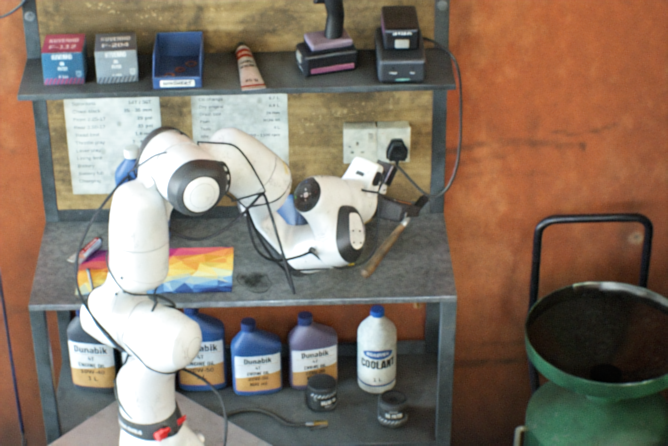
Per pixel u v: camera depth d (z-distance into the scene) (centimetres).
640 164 378.0
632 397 346.6
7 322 395.6
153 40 358.3
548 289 396.3
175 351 308.9
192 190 296.5
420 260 364.7
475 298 397.7
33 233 388.5
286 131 370.0
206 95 346.0
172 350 308.8
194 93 345.8
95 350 385.6
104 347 384.9
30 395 413.9
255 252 369.3
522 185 381.1
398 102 366.0
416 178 376.2
